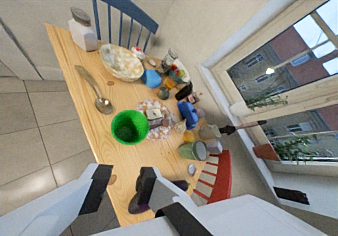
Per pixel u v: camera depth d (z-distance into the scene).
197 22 0.560
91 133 0.212
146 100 0.343
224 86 0.764
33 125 0.574
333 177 0.513
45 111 0.630
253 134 0.714
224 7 0.458
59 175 0.561
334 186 0.480
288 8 0.469
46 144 0.577
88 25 0.240
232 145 0.612
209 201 0.306
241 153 0.587
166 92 0.404
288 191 0.495
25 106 0.584
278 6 0.426
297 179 0.580
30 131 0.558
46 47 0.542
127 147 0.250
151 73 0.393
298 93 0.506
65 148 0.621
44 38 0.505
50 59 0.604
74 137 0.671
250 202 0.052
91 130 0.214
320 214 0.421
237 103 0.591
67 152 0.620
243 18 0.423
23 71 0.580
